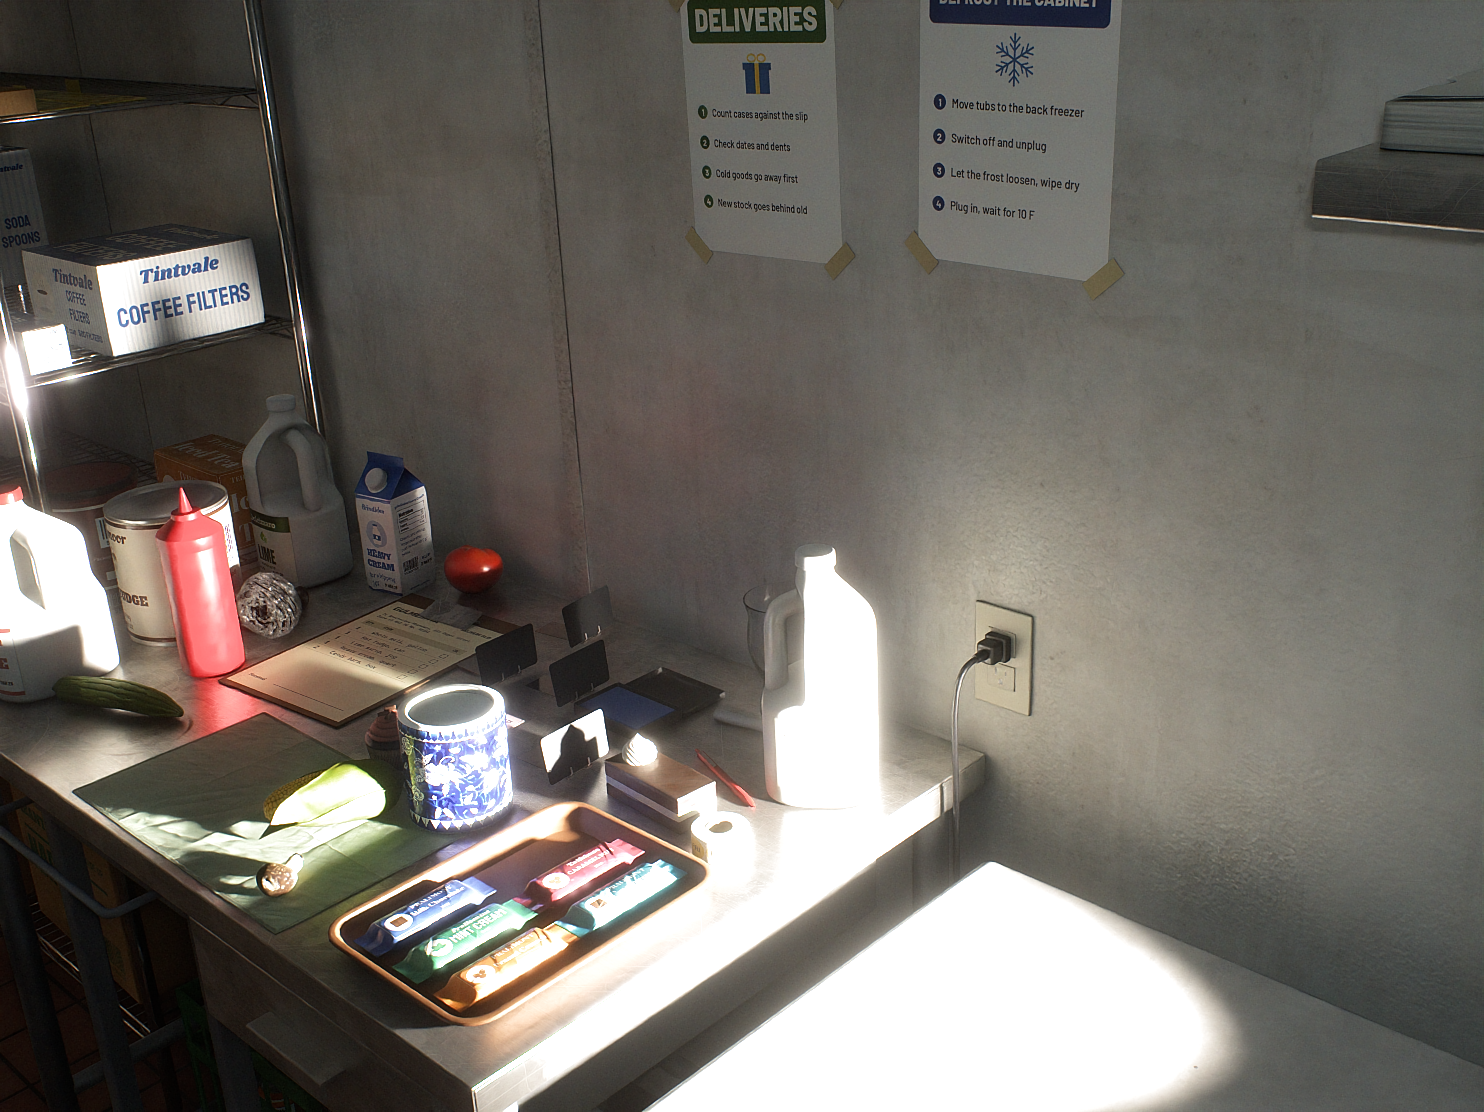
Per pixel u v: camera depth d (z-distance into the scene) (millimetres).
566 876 1508
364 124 2187
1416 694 1374
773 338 1774
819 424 1765
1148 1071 1327
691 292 1843
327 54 2198
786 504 1840
